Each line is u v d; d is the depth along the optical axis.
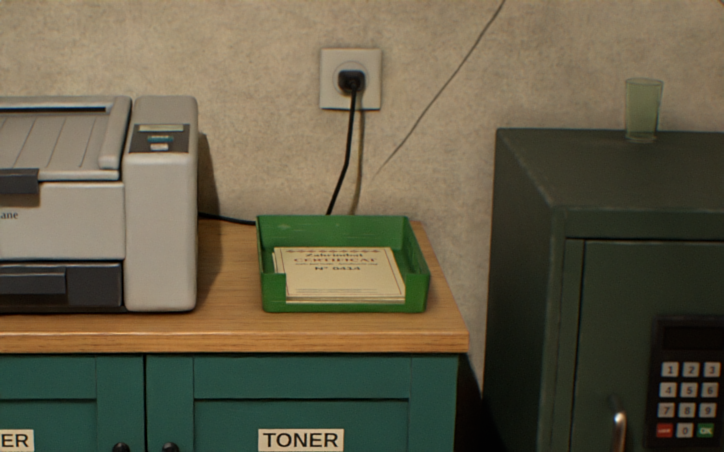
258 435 2.095
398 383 2.061
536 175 2.151
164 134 2.097
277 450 2.100
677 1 2.382
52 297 2.061
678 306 2.059
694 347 2.067
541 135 2.369
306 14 2.393
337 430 2.090
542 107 2.441
